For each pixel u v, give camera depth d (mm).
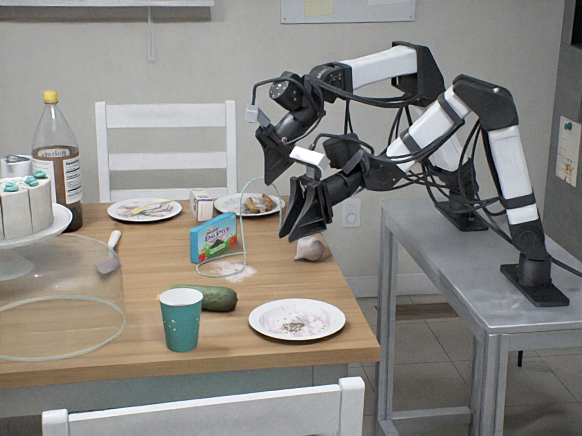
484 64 3603
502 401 1878
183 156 2930
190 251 2204
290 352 1740
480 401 1899
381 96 3583
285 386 1834
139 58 3409
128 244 2244
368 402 3065
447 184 2399
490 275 2058
